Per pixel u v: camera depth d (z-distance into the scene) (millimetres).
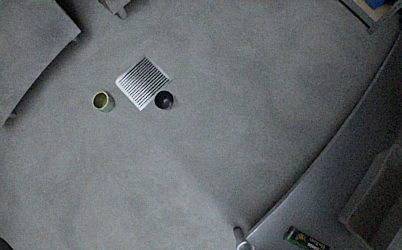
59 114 1048
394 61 831
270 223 735
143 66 1080
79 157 1016
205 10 1130
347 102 1056
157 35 1108
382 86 811
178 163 1014
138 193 993
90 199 986
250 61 1085
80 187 994
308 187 753
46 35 783
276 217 738
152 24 1118
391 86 811
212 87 1065
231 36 1105
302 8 1139
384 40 1120
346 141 776
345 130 782
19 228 948
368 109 795
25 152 1017
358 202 654
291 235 700
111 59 1090
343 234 723
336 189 750
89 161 1013
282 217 738
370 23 1057
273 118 1043
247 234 748
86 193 990
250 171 1008
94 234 959
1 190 980
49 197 983
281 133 1033
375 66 1090
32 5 609
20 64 760
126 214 978
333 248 715
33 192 984
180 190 996
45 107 1054
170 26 1115
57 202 980
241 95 1059
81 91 1065
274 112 1047
